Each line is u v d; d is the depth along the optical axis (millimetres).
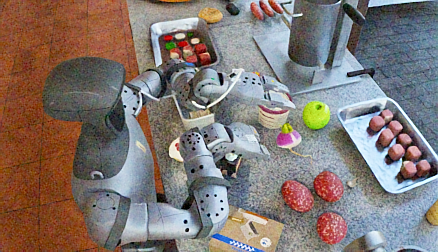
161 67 883
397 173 883
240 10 1411
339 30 1050
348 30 1051
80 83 499
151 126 994
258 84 794
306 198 797
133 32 1309
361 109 1001
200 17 1291
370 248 590
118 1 3252
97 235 565
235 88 767
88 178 606
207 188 632
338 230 741
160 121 1007
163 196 1068
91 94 502
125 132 680
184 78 813
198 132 702
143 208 587
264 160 850
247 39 1273
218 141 694
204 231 597
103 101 509
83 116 517
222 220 616
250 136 789
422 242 750
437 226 775
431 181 863
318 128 964
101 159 619
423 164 857
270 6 1395
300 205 788
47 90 506
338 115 962
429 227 775
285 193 806
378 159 914
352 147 944
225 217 621
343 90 1095
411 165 857
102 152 620
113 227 553
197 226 602
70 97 499
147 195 695
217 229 614
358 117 1010
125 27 2938
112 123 619
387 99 1007
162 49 1233
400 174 880
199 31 1300
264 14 1391
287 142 897
